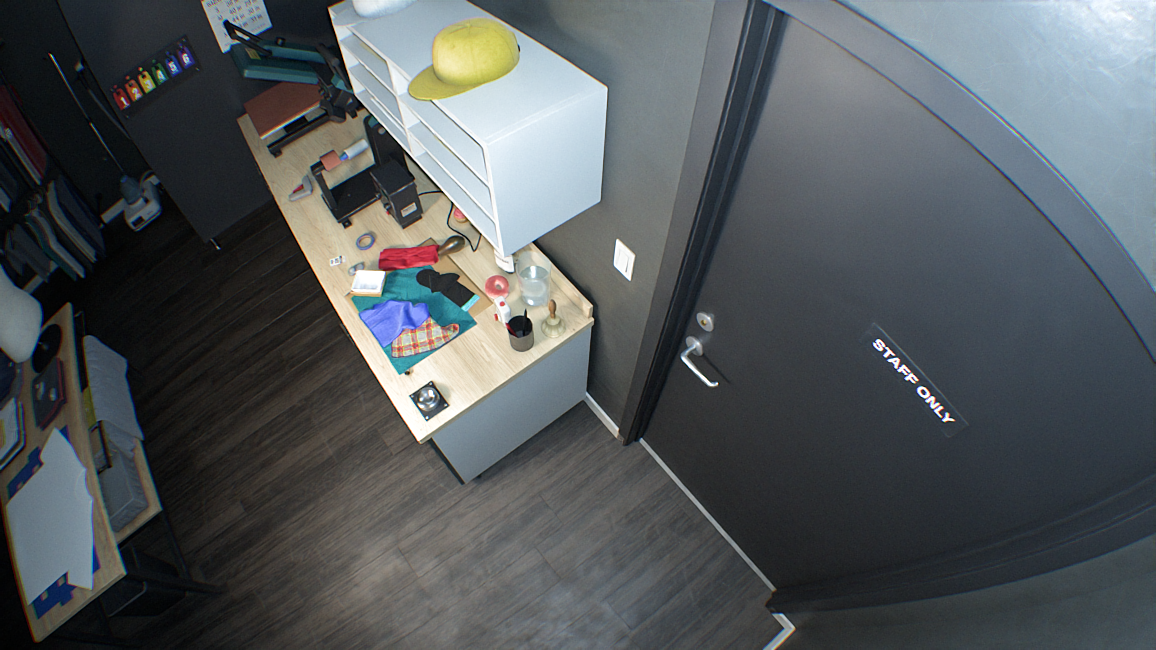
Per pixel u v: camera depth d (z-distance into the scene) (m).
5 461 1.464
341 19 1.267
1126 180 0.315
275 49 1.992
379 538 2.230
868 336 0.940
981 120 0.458
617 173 1.237
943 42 0.450
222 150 2.608
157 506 1.976
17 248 2.389
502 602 2.103
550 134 1.064
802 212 0.925
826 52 0.675
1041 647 0.562
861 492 1.217
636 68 0.954
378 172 1.908
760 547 1.982
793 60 0.736
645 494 2.327
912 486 1.028
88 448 1.582
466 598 2.109
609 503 2.311
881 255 0.815
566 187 1.238
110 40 1.640
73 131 2.551
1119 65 0.252
